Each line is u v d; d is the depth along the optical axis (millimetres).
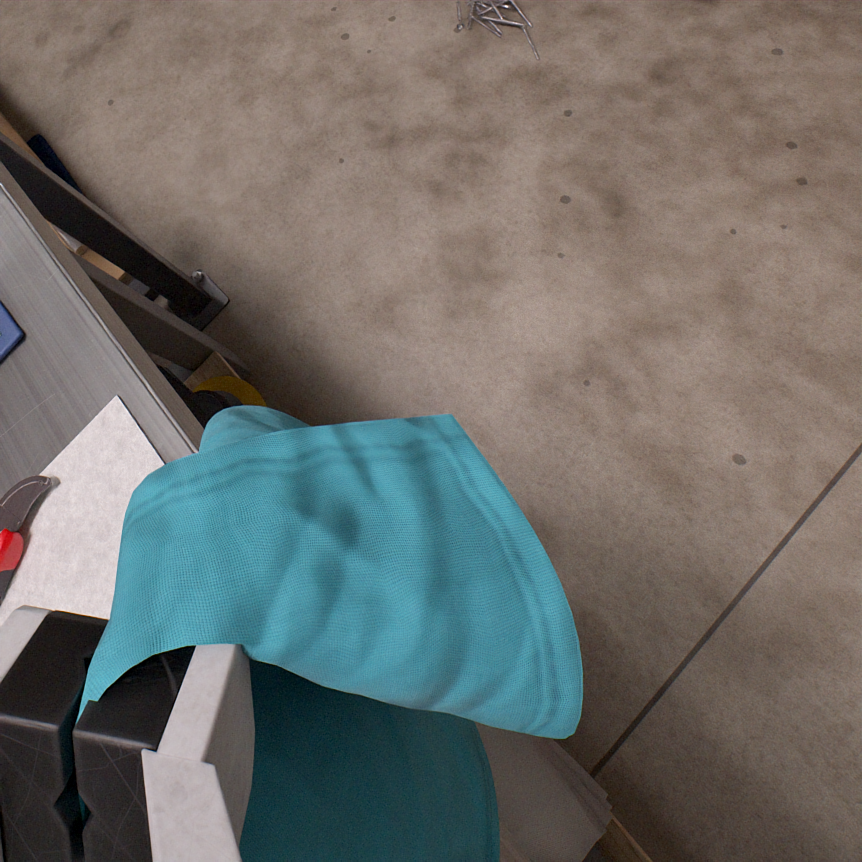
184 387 954
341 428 106
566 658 89
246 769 76
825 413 880
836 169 1009
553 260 1100
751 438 896
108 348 371
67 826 68
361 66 1437
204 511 89
